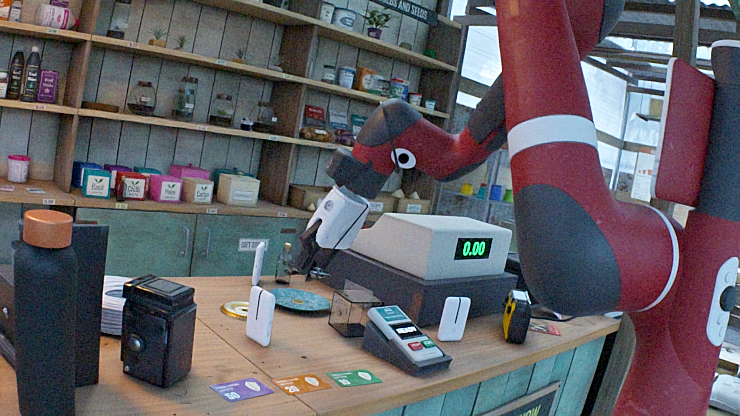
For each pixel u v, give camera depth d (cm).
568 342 135.0
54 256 54.4
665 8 280.1
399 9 307.9
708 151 58.9
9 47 201.3
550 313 159.0
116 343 86.3
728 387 263.1
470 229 138.7
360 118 342.5
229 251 251.0
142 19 241.0
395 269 135.3
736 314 363.8
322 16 285.8
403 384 95.0
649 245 57.9
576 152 57.9
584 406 178.3
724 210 56.8
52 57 215.9
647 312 64.0
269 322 99.4
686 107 56.4
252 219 256.1
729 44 56.0
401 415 99.3
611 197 58.4
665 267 59.1
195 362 87.2
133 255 219.4
